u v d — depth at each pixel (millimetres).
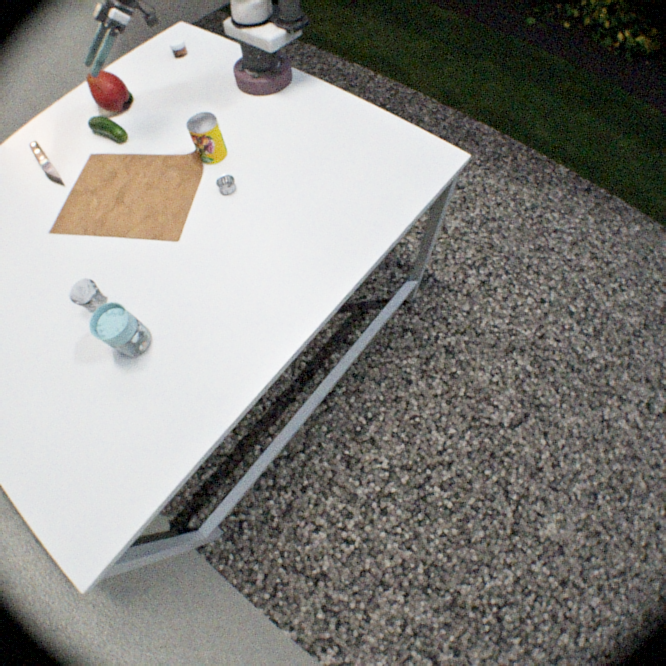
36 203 921
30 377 733
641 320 1662
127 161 967
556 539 1315
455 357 1602
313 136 991
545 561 1286
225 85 1089
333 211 891
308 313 786
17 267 842
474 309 1690
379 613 1234
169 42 1123
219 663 805
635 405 1507
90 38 2170
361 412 1513
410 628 1212
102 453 675
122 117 1044
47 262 845
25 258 852
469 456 1443
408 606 1241
